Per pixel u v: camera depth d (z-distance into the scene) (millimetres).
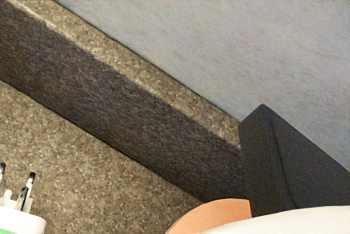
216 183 401
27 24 330
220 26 294
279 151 62
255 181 60
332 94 302
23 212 306
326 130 330
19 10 322
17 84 399
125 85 342
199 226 283
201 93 350
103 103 371
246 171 62
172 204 426
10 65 380
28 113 404
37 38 339
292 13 266
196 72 335
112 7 316
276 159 61
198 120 343
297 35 277
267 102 331
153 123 366
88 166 409
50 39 334
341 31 263
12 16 330
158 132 374
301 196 58
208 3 283
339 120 318
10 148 389
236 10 279
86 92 368
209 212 289
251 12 276
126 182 416
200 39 309
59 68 357
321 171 68
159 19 309
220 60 316
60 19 327
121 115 375
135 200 414
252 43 294
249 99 335
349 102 302
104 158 416
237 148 350
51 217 384
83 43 328
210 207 291
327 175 68
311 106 317
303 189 60
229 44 302
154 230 412
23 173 387
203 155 375
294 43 282
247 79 321
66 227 386
